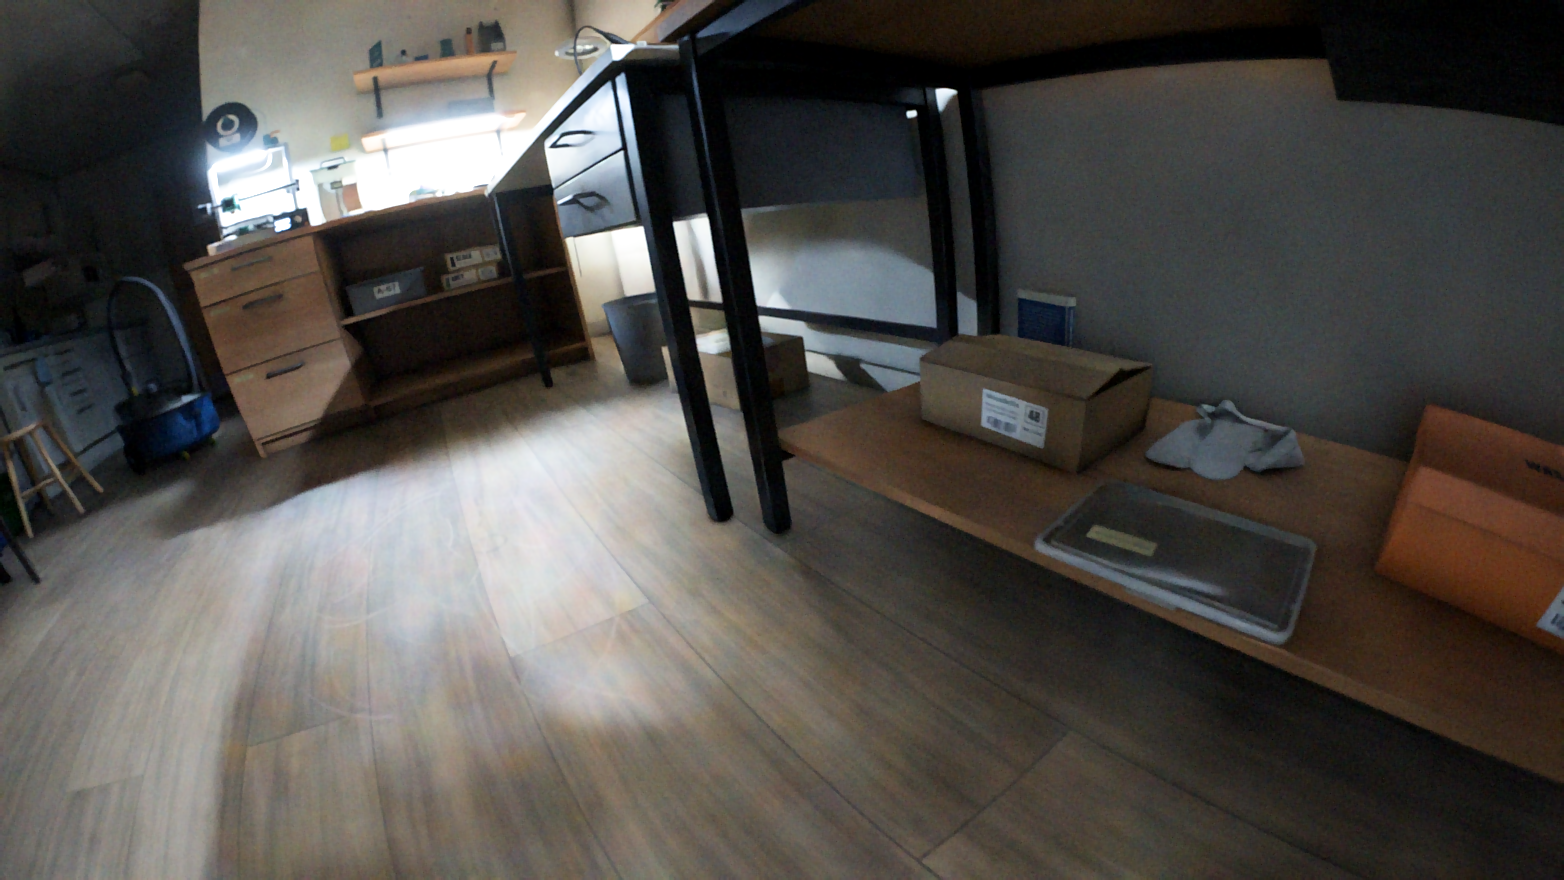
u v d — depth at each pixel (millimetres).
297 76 1377
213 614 618
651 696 499
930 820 331
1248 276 568
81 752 272
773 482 736
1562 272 192
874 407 792
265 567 766
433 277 1982
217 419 1685
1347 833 182
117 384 2140
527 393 1675
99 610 584
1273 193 492
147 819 233
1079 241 769
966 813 331
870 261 1176
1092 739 370
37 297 1651
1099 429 533
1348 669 217
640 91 556
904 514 777
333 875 256
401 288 1639
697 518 837
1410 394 416
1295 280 513
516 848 321
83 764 256
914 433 689
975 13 463
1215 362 654
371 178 1726
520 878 292
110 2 736
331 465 1261
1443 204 305
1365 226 405
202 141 2471
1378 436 467
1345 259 444
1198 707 365
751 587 661
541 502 941
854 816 346
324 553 811
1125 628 487
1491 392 314
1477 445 233
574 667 545
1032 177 785
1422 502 239
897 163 845
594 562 746
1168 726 357
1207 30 408
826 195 788
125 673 442
